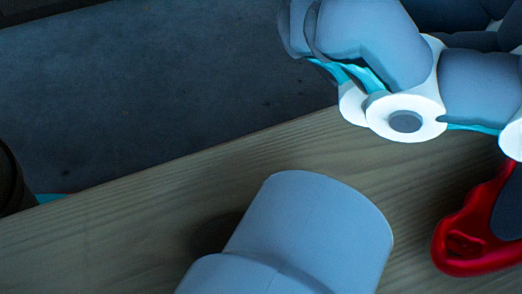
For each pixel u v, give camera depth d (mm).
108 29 1431
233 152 269
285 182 201
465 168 275
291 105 1347
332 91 1382
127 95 1323
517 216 232
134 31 1435
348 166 270
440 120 51
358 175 268
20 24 1417
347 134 280
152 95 1329
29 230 239
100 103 1304
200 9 1497
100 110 1293
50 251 235
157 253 238
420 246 250
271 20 1497
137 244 240
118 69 1363
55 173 1196
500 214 233
